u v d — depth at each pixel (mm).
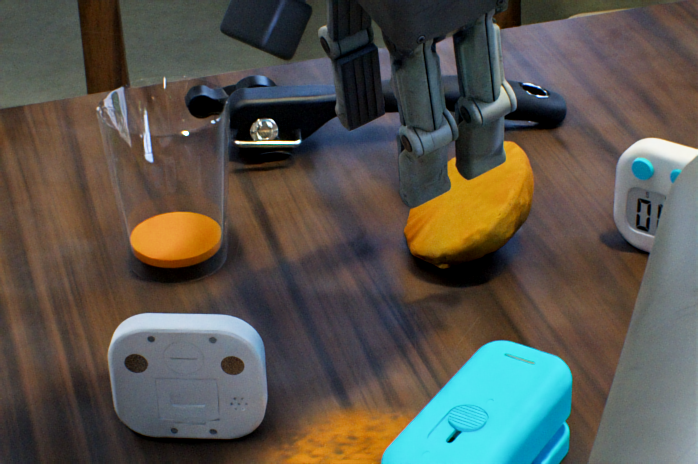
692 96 1005
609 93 1011
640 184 844
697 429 208
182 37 2838
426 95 716
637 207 852
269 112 939
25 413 764
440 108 729
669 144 834
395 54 698
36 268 865
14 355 802
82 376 787
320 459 730
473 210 838
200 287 847
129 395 733
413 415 756
